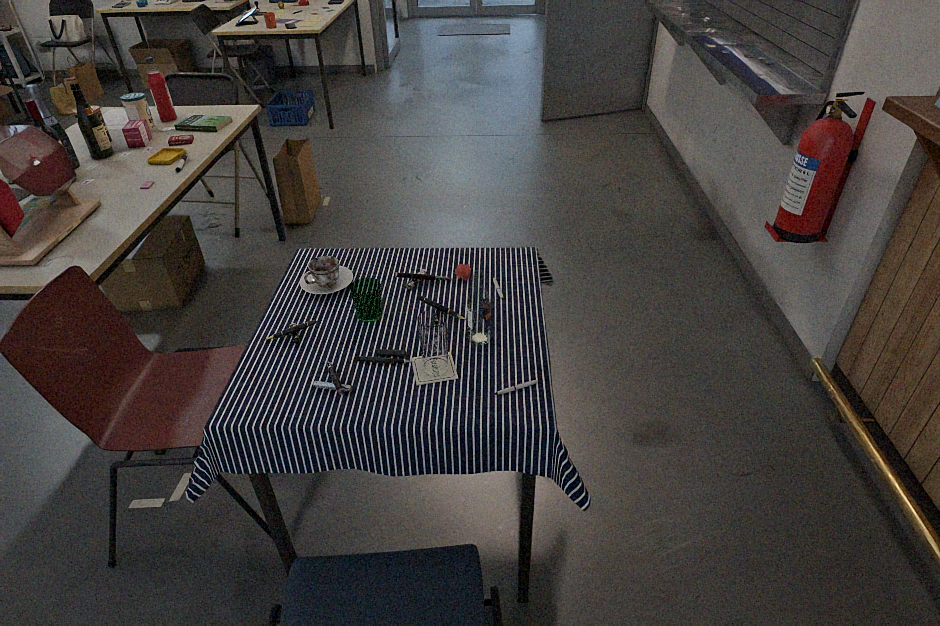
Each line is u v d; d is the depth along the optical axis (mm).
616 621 1612
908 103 1621
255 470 1270
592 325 2655
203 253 3251
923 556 1740
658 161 4101
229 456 1252
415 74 6019
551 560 1759
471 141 4493
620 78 4761
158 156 2404
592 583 1699
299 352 1398
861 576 1696
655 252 3140
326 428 1208
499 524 1860
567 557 1765
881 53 1913
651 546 1787
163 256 2687
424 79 5866
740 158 3010
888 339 1959
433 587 1229
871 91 1963
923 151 1775
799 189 2104
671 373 2392
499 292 1559
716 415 2204
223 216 3601
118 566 1779
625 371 2408
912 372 1843
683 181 3833
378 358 1355
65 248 1828
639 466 2026
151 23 5899
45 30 5970
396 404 1254
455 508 1911
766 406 2234
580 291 2869
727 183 3178
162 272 2718
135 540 1847
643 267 3026
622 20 4496
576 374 2401
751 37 2951
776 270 2626
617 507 1899
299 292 1599
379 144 4491
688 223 3384
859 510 1868
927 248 1778
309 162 3484
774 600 1647
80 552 1819
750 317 2672
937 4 1671
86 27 5941
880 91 1918
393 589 1229
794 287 2468
